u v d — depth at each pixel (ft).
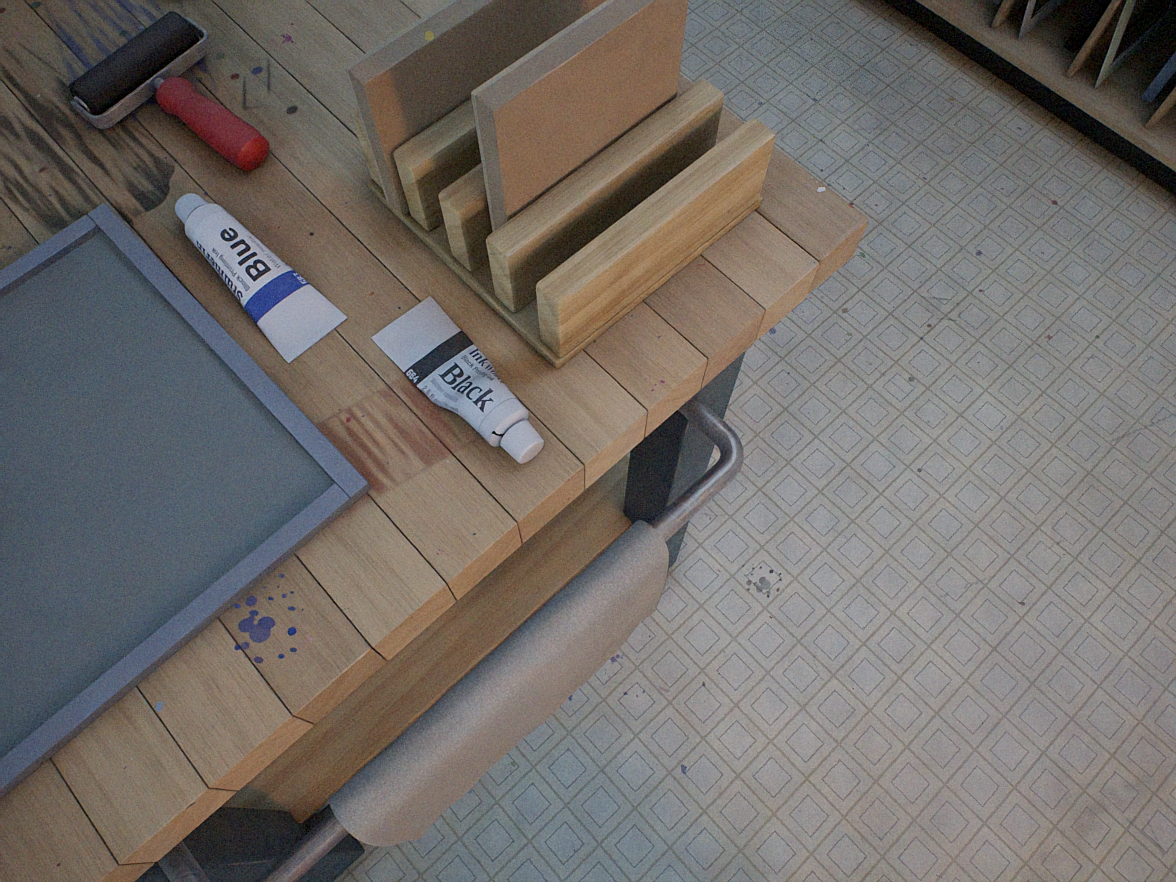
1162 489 4.939
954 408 5.147
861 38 6.311
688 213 1.821
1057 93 5.700
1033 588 4.722
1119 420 5.109
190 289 2.007
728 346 1.968
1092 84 5.656
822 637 4.627
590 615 2.011
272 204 2.101
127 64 2.152
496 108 1.527
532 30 1.912
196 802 1.593
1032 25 5.828
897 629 4.640
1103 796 4.311
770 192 2.104
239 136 2.075
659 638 4.631
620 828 4.270
